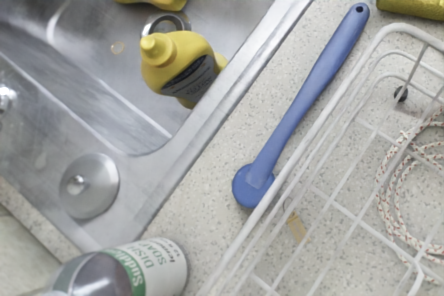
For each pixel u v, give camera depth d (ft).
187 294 1.221
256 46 1.418
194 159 1.330
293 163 0.887
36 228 1.339
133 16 2.180
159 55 1.451
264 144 1.323
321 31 1.412
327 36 1.404
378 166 1.257
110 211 1.316
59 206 1.343
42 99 1.466
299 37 1.416
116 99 2.016
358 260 1.188
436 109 1.285
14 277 1.119
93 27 2.193
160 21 2.149
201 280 1.228
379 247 1.191
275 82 1.380
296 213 1.237
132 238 1.277
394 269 1.169
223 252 1.243
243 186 1.177
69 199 1.321
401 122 1.287
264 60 1.395
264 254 1.226
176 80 1.586
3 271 1.113
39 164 1.395
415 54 1.345
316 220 1.162
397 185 1.223
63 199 1.326
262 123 1.344
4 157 1.419
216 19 2.111
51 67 1.814
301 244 1.148
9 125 1.453
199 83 1.735
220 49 2.058
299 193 1.186
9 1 1.997
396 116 1.294
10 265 1.151
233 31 2.078
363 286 1.167
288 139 1.211
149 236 1.285
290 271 1.203
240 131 1.346
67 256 1.300
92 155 1.360
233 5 2.122
